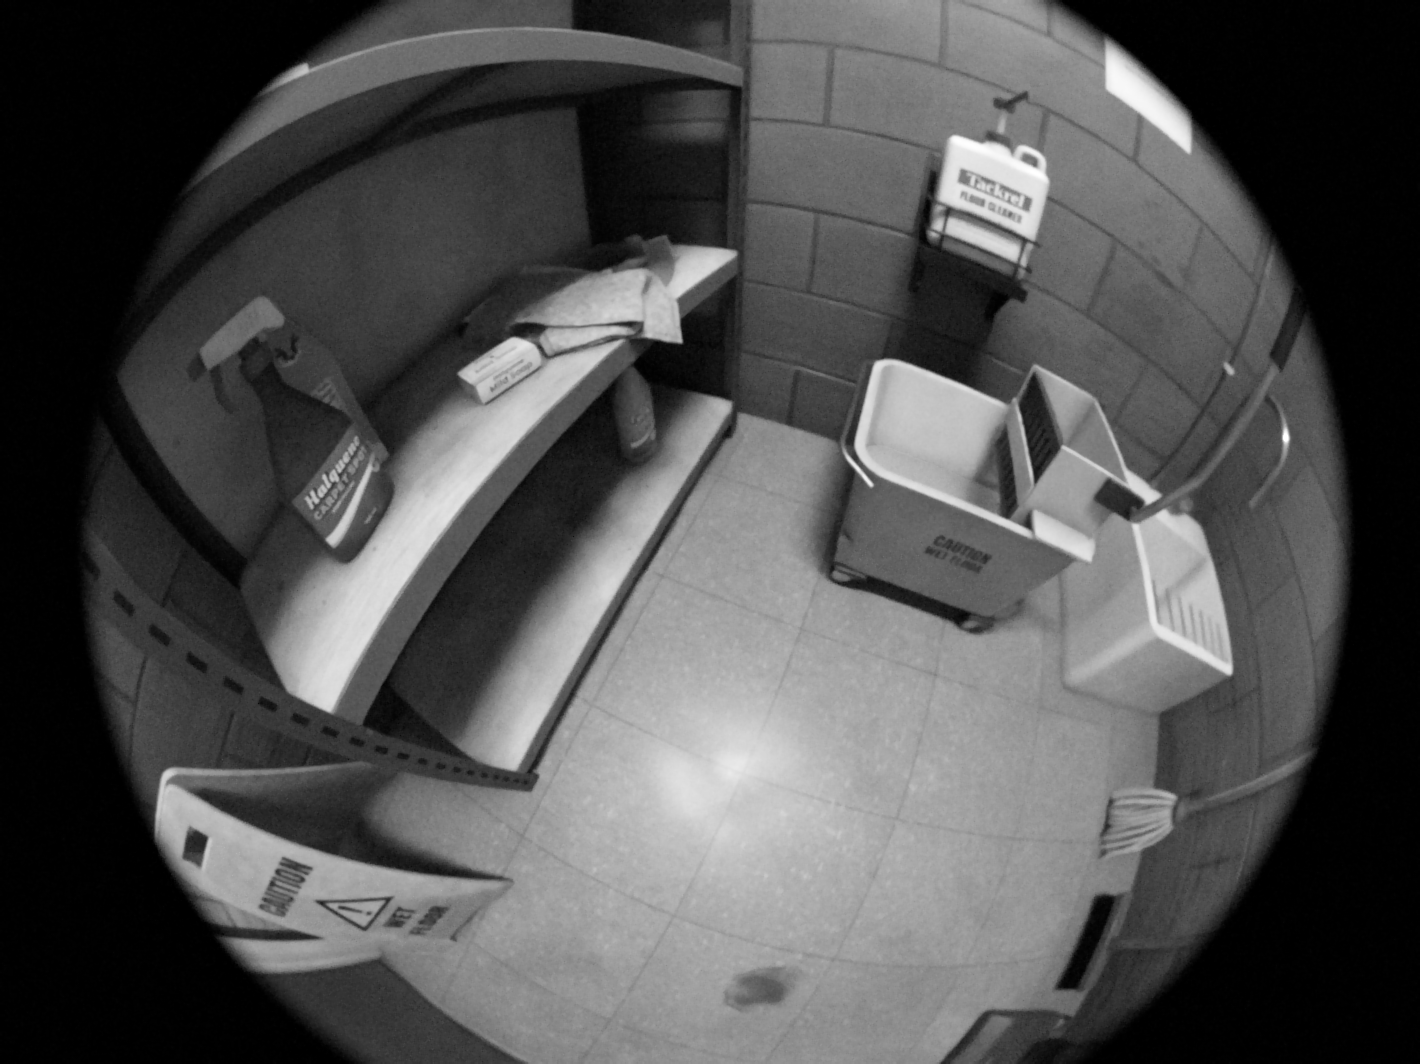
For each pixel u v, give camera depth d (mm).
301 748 400
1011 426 607
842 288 768
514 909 477
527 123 411
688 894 529
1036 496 494
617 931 477
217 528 236
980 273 495
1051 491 473
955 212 439
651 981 415
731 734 701
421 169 312
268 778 222
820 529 952
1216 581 480
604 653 785
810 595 858
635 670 768
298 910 140
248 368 138
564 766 656
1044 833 516
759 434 1129
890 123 419
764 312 896
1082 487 435
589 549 800
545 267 575
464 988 328
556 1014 337
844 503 996
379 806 544
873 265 693
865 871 541
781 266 781
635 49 197
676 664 776
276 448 191
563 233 673
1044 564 533
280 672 226
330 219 233
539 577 764
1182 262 247
